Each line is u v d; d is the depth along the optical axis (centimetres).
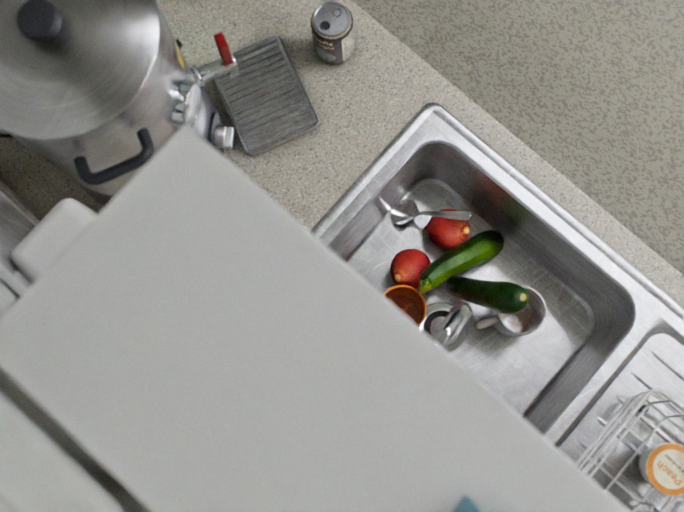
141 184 56.2
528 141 230.4
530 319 147.9
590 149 229.9
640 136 230.4
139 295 55.0
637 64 233.7
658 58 234.0
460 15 236.3
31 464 48.2
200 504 52.9
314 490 53.0
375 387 54.0
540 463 53.1
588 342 146.3
